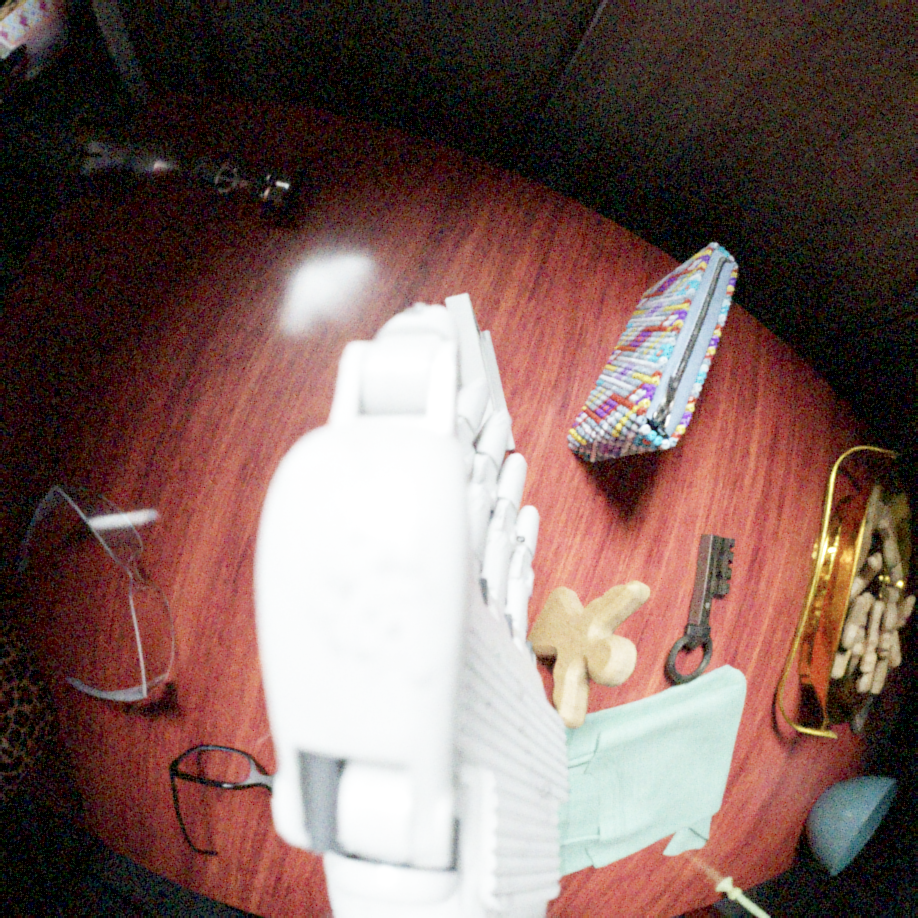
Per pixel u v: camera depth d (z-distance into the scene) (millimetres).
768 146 308
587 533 297
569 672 211
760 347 360
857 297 417
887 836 562
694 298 231
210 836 207
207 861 200
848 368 775
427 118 510
